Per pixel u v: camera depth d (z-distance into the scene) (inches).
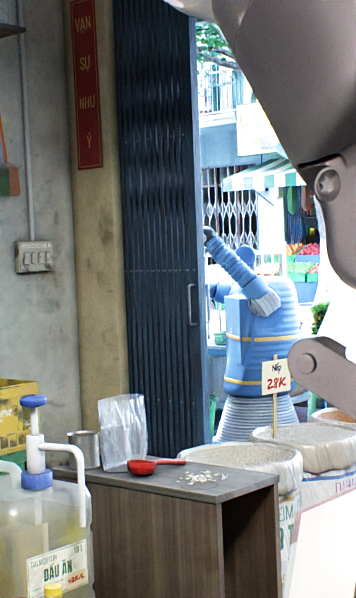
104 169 169.64
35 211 168.96
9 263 164.85
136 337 170.50
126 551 90.87
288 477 97.30
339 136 8.62
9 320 164.98
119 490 90.89
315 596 30.20
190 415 163.90
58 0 172.50
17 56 165.76
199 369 161.69
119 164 170.06
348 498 30.53
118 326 170.32
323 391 9.42
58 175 172.81
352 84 7.98
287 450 104.01
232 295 214.82
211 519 84.05
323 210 9.41
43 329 170.60
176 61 160.26
